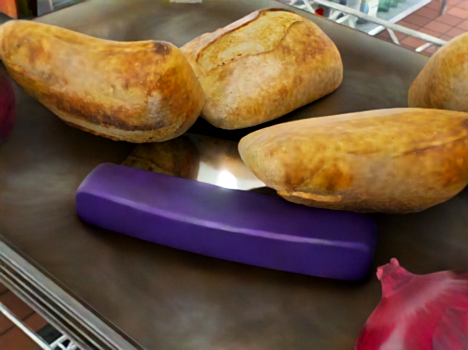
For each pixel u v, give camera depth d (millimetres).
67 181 398
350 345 311
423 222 383
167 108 384
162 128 397
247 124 437
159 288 334
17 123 445
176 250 356
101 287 333
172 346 306
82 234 363
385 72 517
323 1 711
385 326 253
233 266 348
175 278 340
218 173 395
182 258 351
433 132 323
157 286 335
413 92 420
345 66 530
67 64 377
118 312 321
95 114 387
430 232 377
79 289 331
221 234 330
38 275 308
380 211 351
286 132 330
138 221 342
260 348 307
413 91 420
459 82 360
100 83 373
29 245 354
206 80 445
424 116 336
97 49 379
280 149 314
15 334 2395
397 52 510
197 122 456
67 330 313
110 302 325
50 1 2200
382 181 322
